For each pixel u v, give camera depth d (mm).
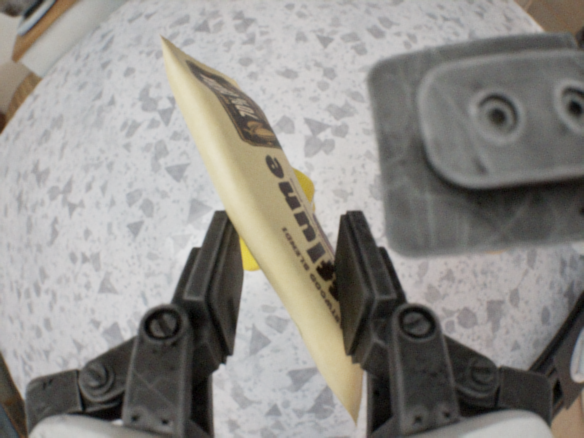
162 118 393
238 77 393
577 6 1376
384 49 384
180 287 70
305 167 359
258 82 388
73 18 541
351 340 70
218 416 309
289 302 79
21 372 336
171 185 371
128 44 440
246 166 87
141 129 393
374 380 62
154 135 389
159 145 384
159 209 366
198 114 83
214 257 69
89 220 375
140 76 416
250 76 392
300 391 309
